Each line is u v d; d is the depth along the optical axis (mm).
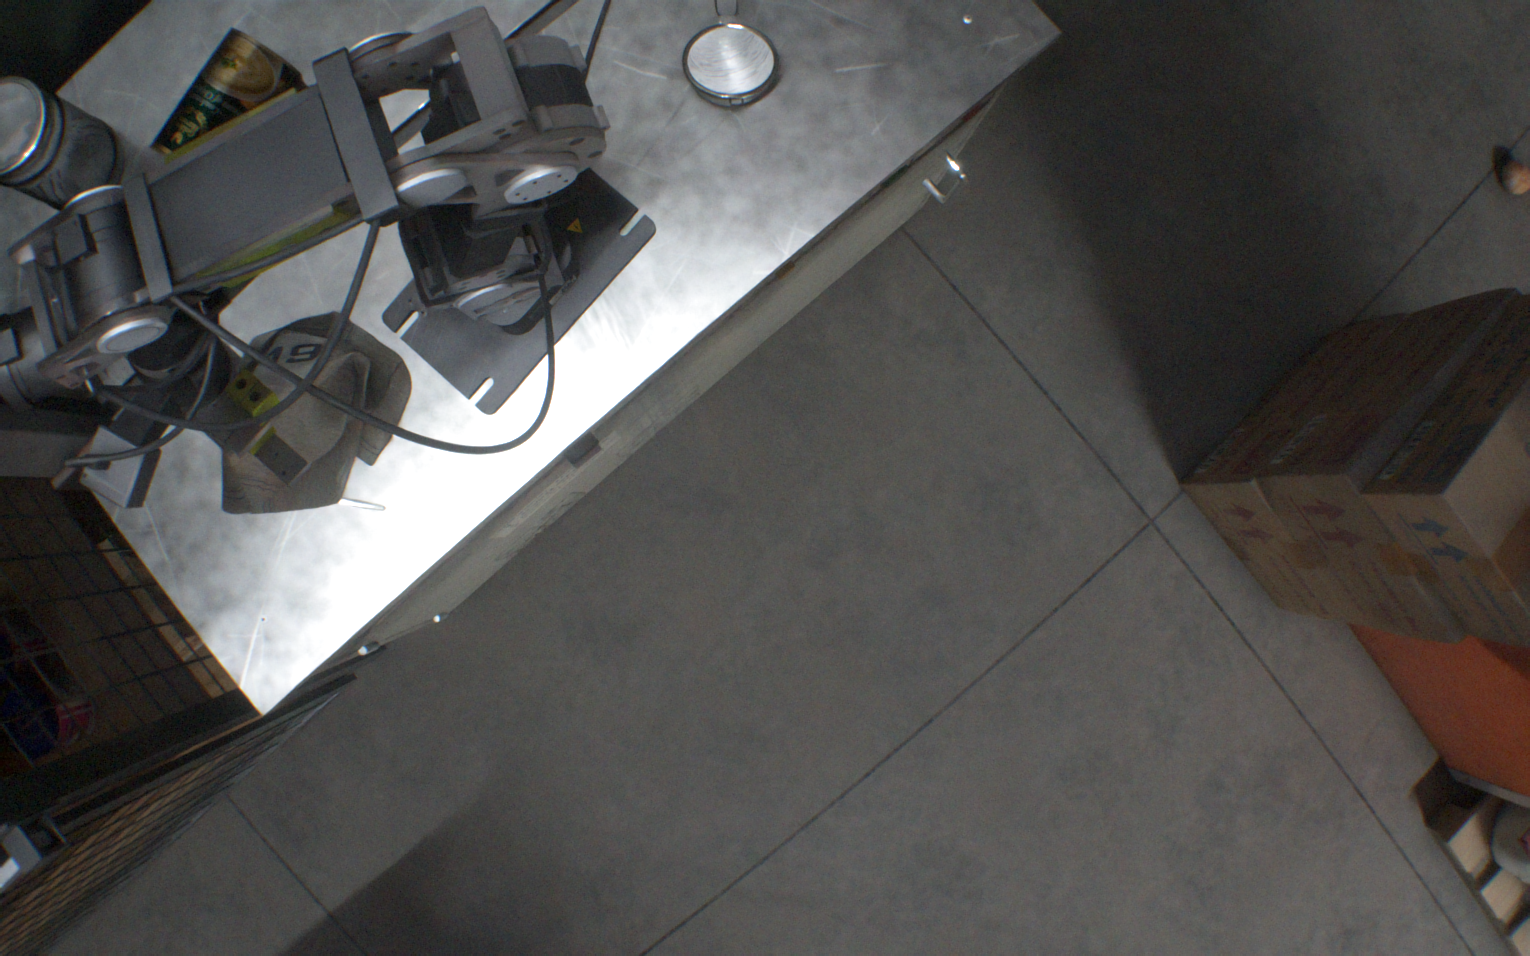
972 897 1777
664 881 1777
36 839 759
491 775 1782
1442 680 1568
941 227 1806
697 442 1796
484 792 1781
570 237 1010
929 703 1786
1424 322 1441
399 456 1015
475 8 566
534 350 1008
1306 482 1359
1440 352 1301
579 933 1775
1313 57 1816
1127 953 1774
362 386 978
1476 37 1819
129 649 1169
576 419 1016
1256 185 1809
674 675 1787
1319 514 1385
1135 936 1775
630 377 1017
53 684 1125
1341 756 1783
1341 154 1811
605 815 1780
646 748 1783
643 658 1787
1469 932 1773
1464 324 1307
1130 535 1793
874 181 1022
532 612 1789
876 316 1802
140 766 976
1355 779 1782
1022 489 1795
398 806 1780
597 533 1793
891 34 1026
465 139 567
